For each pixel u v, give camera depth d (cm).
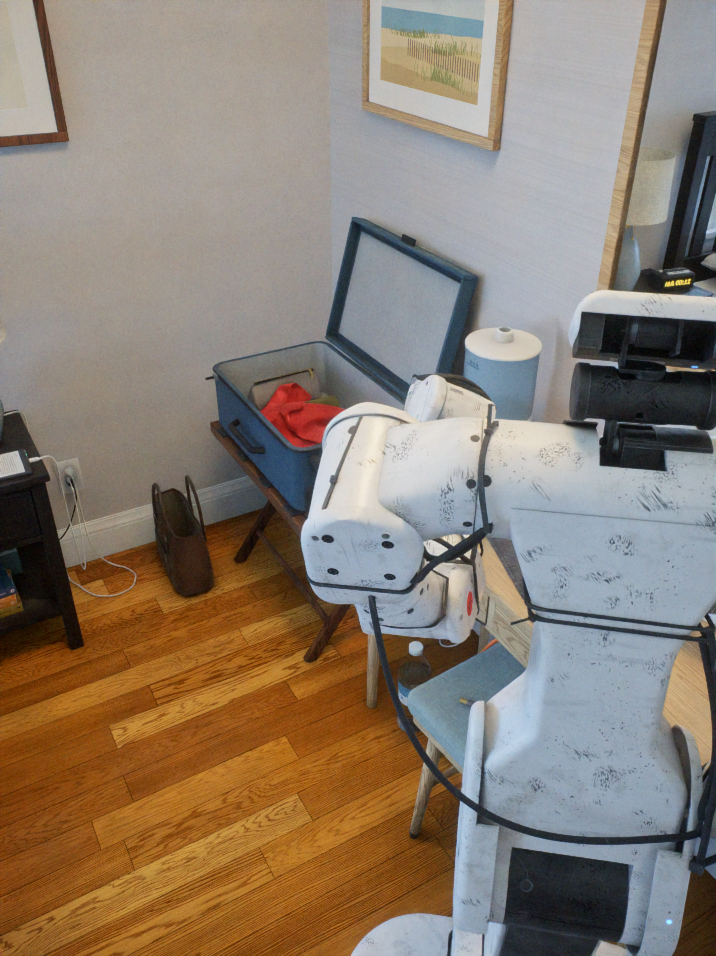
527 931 92.8
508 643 149.6
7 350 225.8
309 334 270.9
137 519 270.3
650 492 66.0
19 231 213.2
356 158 232.7
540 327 183.9
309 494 199.5
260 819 191.7
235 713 217.3
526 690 83.0
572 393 68.4
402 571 73.5
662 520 66.4
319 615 234.2
